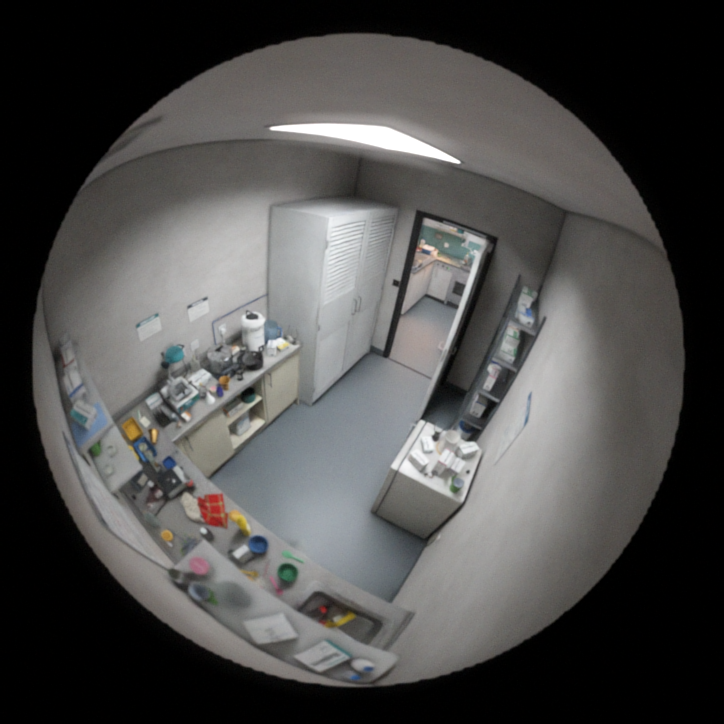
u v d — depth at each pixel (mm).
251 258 2473
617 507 330
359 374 4010
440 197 2857
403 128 748
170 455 1674
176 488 1450
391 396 3771
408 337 4897
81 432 802
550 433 1003
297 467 2790
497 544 882
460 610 713
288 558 1342
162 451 1677
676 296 239
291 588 1197
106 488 921
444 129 589
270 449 2896
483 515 1288
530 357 2090
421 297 6210
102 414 920
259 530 1442
